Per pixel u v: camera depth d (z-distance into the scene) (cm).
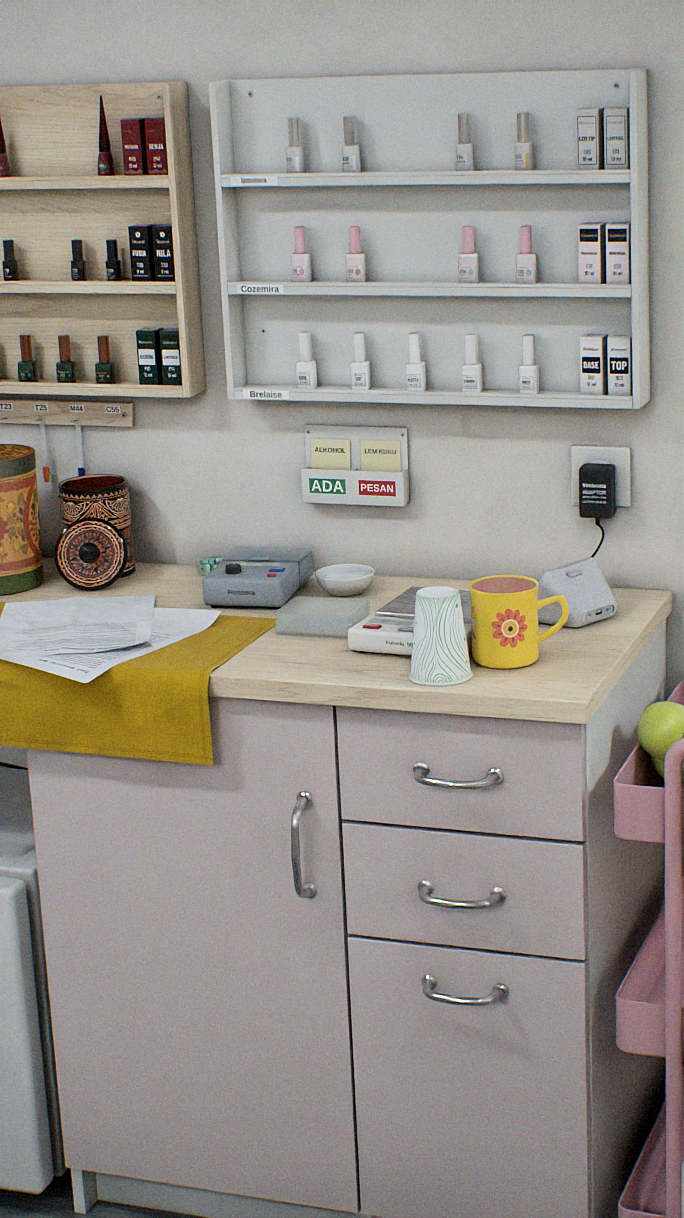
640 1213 287.0
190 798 291.4
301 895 285.6
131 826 295.9
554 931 278.4
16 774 346.5
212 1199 316.2
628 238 293.2
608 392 299.9
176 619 306.3
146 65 315.2
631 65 291.6
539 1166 288.9
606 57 292.4
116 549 323.5
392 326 312.3
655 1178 308.0
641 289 294.7
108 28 315.6
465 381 306.9
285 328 318.0
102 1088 309.9
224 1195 315.3
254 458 326.7
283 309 317.3
